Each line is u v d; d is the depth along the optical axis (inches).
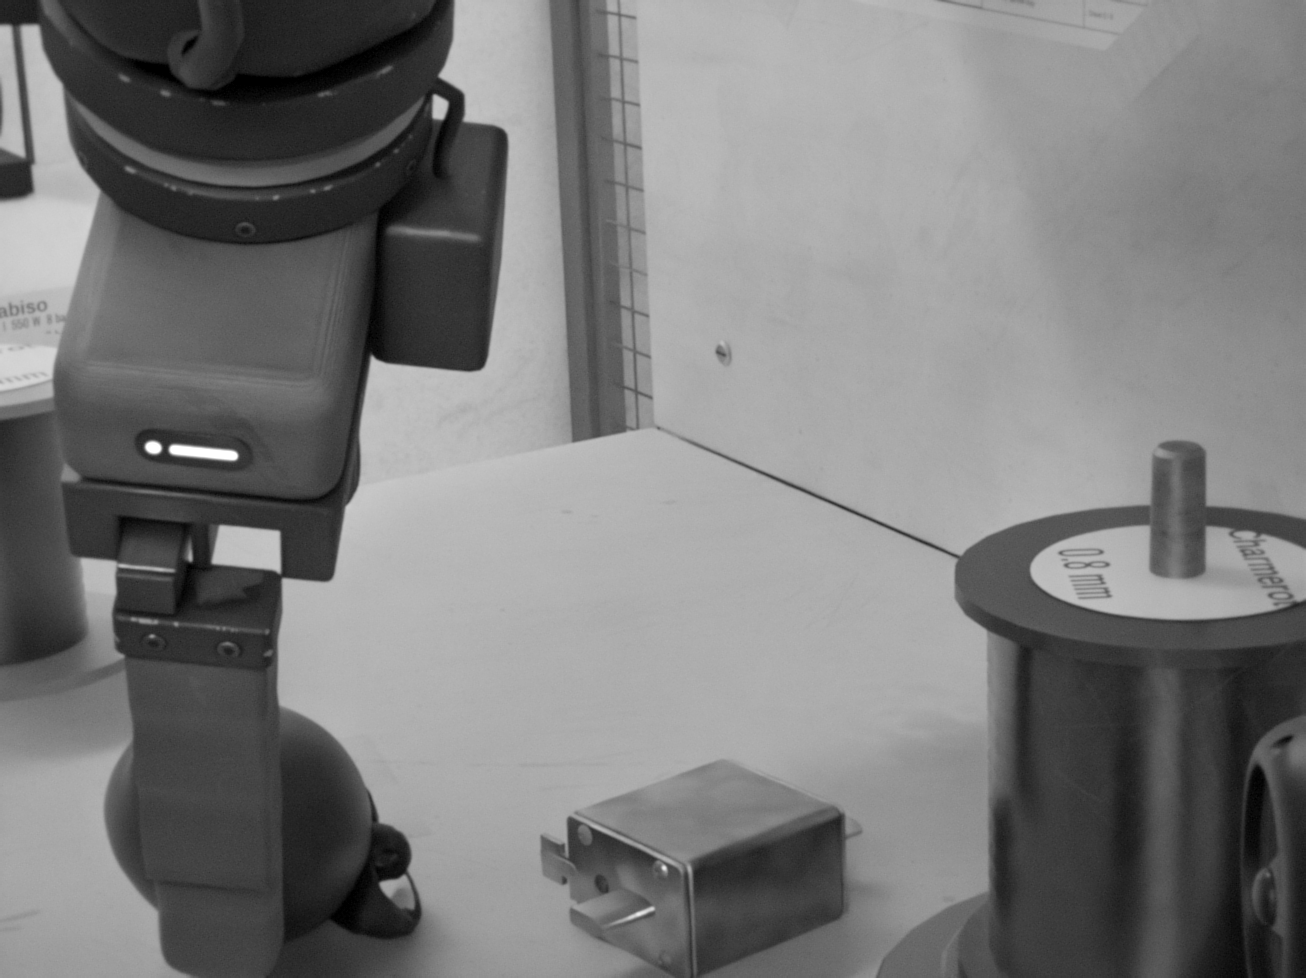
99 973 26.57
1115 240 33.08
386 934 26.81
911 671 33.20
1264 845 15.08
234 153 18.25
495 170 20.22
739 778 27.43
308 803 25.47
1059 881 22.88
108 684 33.84
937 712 31.95
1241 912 22.51
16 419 33.43
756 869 26.14
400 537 38.80
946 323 36.34
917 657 33.63
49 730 32.50
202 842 21.46
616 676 33.43
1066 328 34.20
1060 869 22.87
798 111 38.41
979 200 35.24
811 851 26.56
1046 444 34.98
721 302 41.13
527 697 32.89
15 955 27.00
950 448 36.79
